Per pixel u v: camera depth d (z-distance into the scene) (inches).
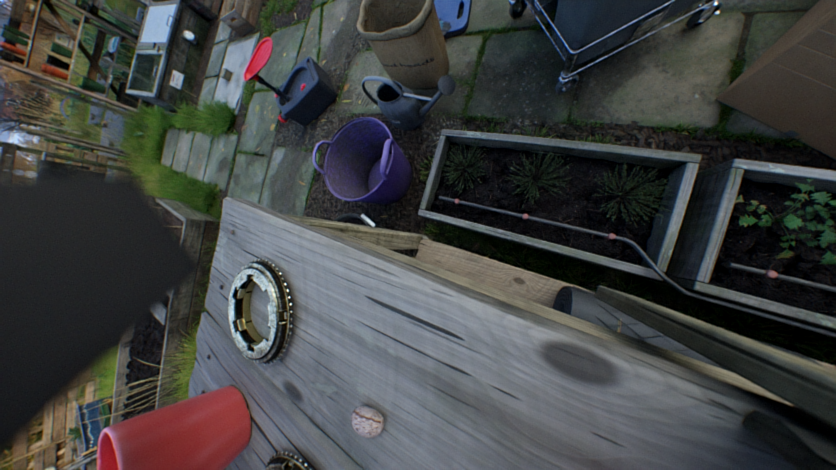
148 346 71.22
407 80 40.76
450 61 40.45
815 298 15.57
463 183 28.17
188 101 92.19
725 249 17.86
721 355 4.04
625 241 20.26
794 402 2.84
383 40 31.79
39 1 88.84
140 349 74.03
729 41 24.05
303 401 7.40
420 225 40.87
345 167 40.90
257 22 75.75
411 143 42.95
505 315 4.92
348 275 6.73
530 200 25.52
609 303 8.70
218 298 10.49
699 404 3.35
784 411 3.19
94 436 86.74
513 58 35.44
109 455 6.65
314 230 8.31
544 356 4.43
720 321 23.20
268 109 66.40
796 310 14.73
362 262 6.56
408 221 42.01
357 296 6.55
